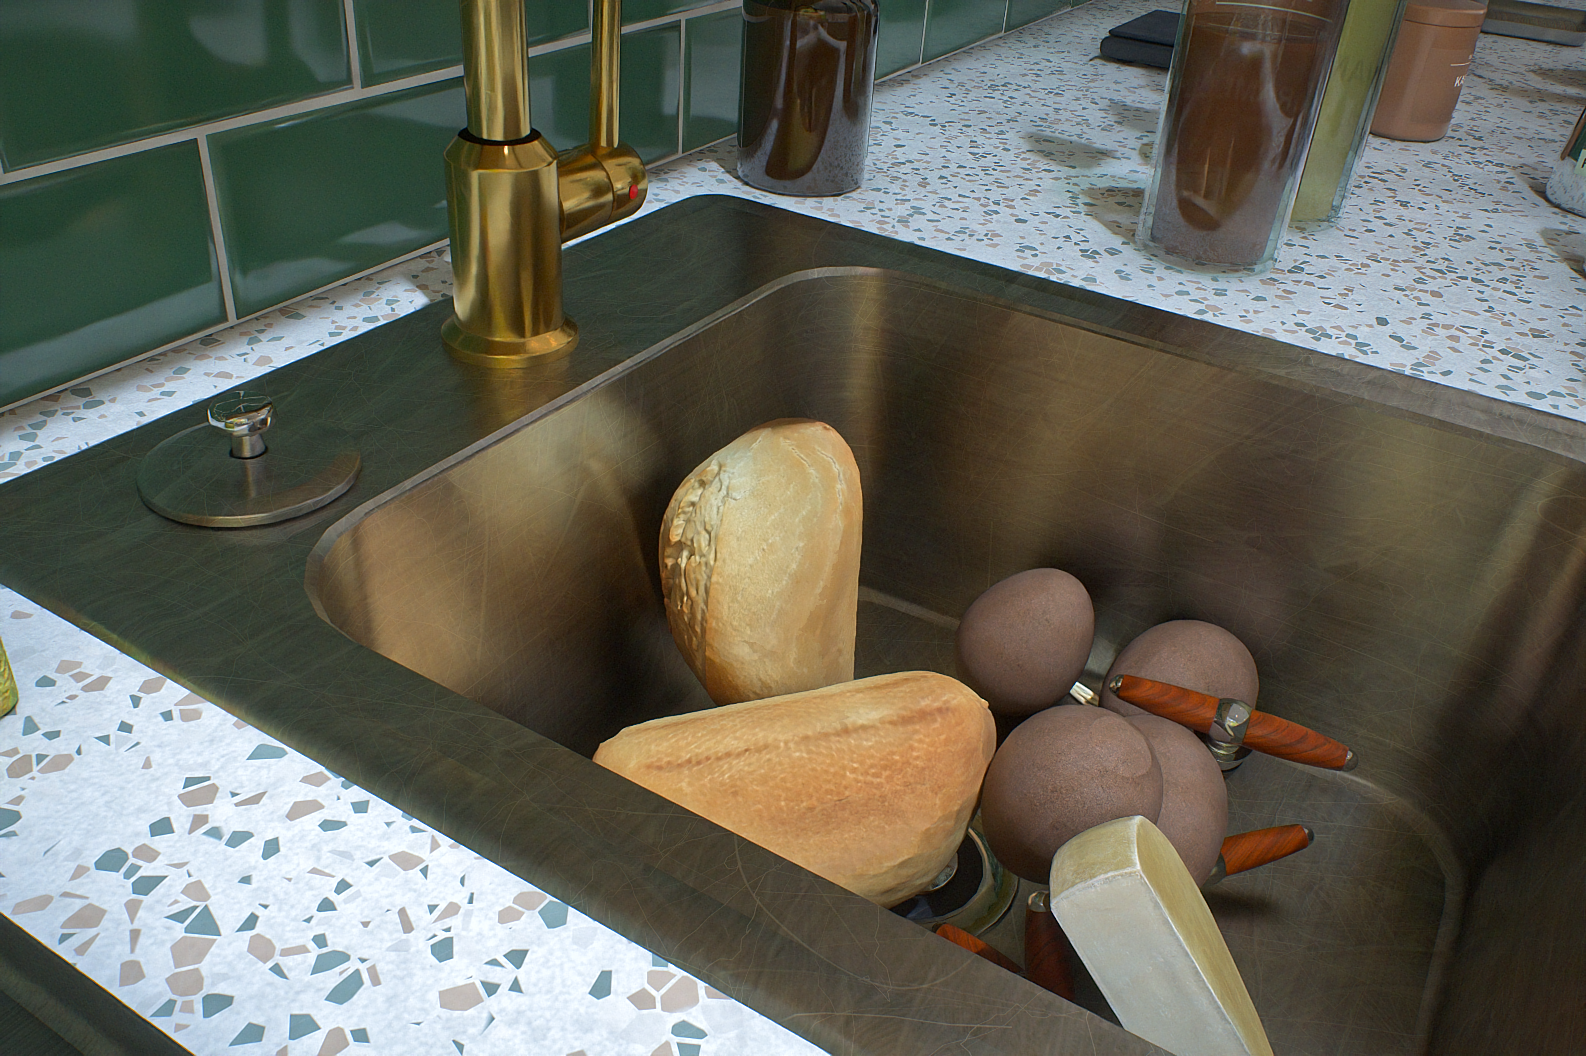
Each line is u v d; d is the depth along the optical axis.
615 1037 0.262
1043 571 0.586
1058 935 0.409
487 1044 0.259
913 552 0.673
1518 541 0.520
